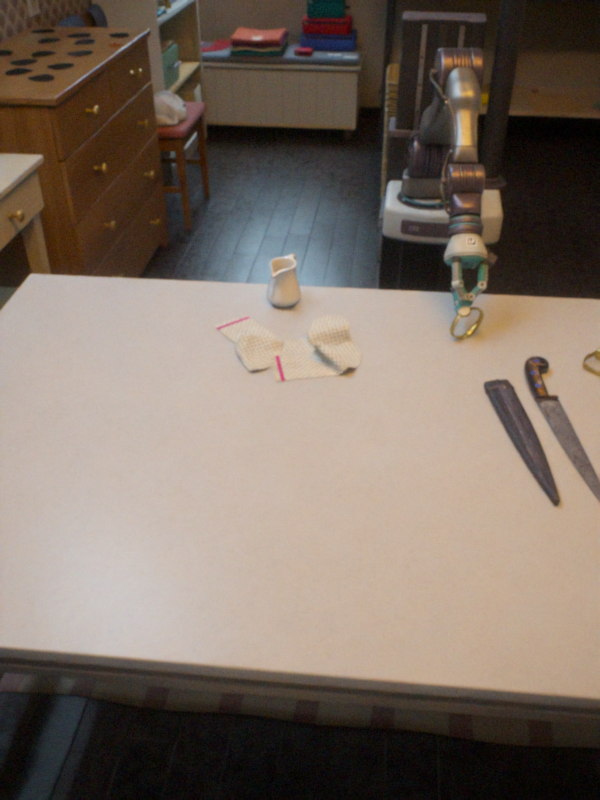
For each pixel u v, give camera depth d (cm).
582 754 151.0
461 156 138.1
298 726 156.0
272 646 87.0
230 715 158.0
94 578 94.9
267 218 362.4
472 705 86.6
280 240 342.7
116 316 146.6
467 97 137.1
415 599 92.3
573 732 154.3
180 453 114.1
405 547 99.0
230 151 439.2
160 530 101.5
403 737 154.0
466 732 154.4
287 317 146.1
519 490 107.5
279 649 86.6
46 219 237.0
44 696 161.5
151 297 152.5
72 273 247.5
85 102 237.0
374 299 151.7
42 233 222.3
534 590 93.3
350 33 439.8
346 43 437.8
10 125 220.3
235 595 92.8
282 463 112.3
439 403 124.0
